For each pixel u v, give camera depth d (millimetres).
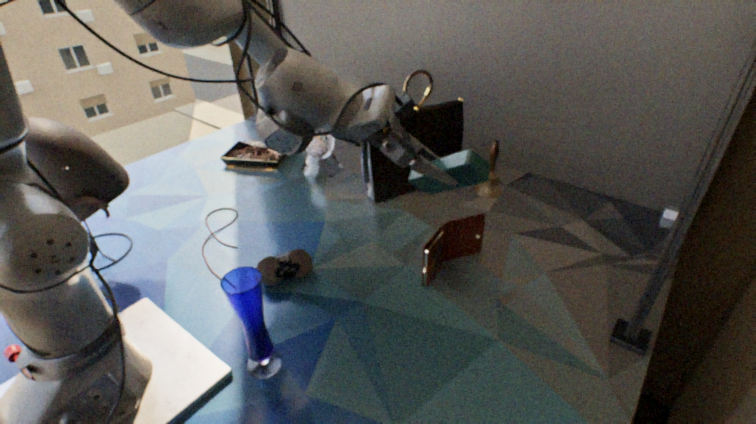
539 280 926
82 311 586
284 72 599
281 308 871
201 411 687
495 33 1187
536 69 1165
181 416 677
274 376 739
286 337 809
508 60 1200
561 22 1074
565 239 1044
